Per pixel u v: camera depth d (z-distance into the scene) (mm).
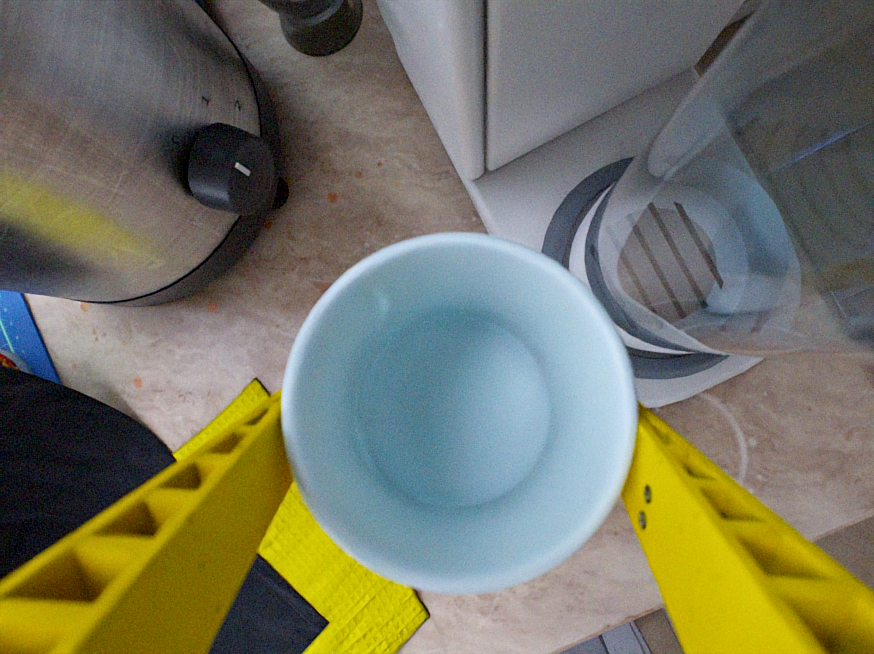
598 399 116
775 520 75
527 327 144
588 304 110
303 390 111
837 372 260
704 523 76
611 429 109
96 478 288
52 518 281
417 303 141
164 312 298
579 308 113
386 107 289
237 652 284
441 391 190
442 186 284
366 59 291
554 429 152
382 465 173
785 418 261
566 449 128
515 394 186
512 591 273
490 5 128
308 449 108
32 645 57
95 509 290
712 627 72
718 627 71
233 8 300
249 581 284
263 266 293
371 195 288
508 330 173
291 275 291
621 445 104
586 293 110
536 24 143
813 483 259
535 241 252
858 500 257
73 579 67
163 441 296
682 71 247
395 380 187
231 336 294
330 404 124
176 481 85
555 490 119
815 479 259
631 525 268
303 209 292
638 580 266
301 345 109
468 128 190
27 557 270
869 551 1076
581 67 185
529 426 180
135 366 299
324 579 280
